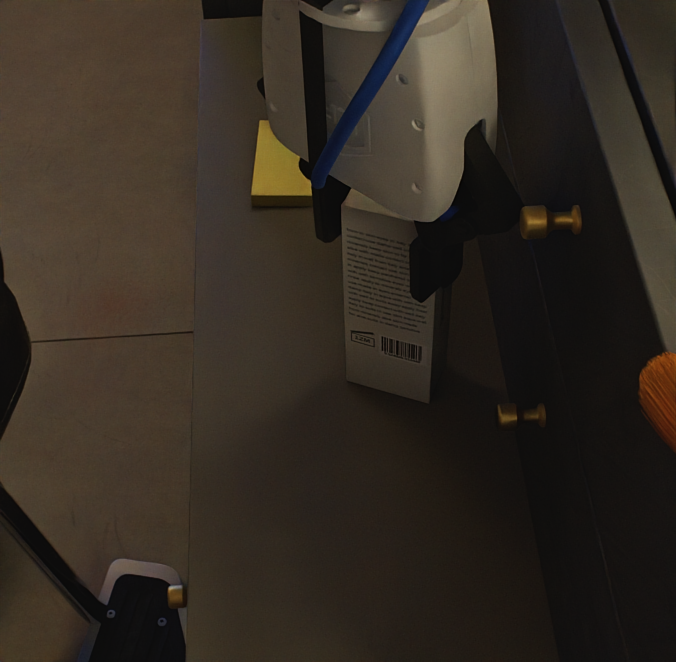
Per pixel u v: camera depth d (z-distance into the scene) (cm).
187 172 176.3
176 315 158.0
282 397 68.2
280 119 53.8
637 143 42.9
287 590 60.2
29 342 96.0
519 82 57.8
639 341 39.4
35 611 130.4
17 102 188.1
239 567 61.1
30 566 134.1
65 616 130.0
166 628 107.8
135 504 139.0
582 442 48.9
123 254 165.6
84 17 202.6
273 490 64.1
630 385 40.8
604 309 43.8
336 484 64.3
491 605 59.4
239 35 90.8
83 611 107.2
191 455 65.8
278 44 50.2
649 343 38.2
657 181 41.6
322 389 68.5
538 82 53.2
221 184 80.0
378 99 47.6
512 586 60.0
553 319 53.2
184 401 148.7
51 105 187.4
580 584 51.0
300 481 64.4
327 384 68.7
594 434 46.7
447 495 63.6
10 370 91.5
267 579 60.6
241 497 63.9
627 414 41.5
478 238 75.0
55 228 169.4
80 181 175.7
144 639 107.4
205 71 88.1
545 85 51.7
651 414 34.9
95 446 144.6
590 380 46.8
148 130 182.8
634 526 41.5
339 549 61.7
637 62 45.5
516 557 61.1
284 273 74.5
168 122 183.9
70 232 168.8
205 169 81.0
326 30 47.1
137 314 158.3
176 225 169.1
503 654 57.7
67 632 128.7
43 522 137.8
